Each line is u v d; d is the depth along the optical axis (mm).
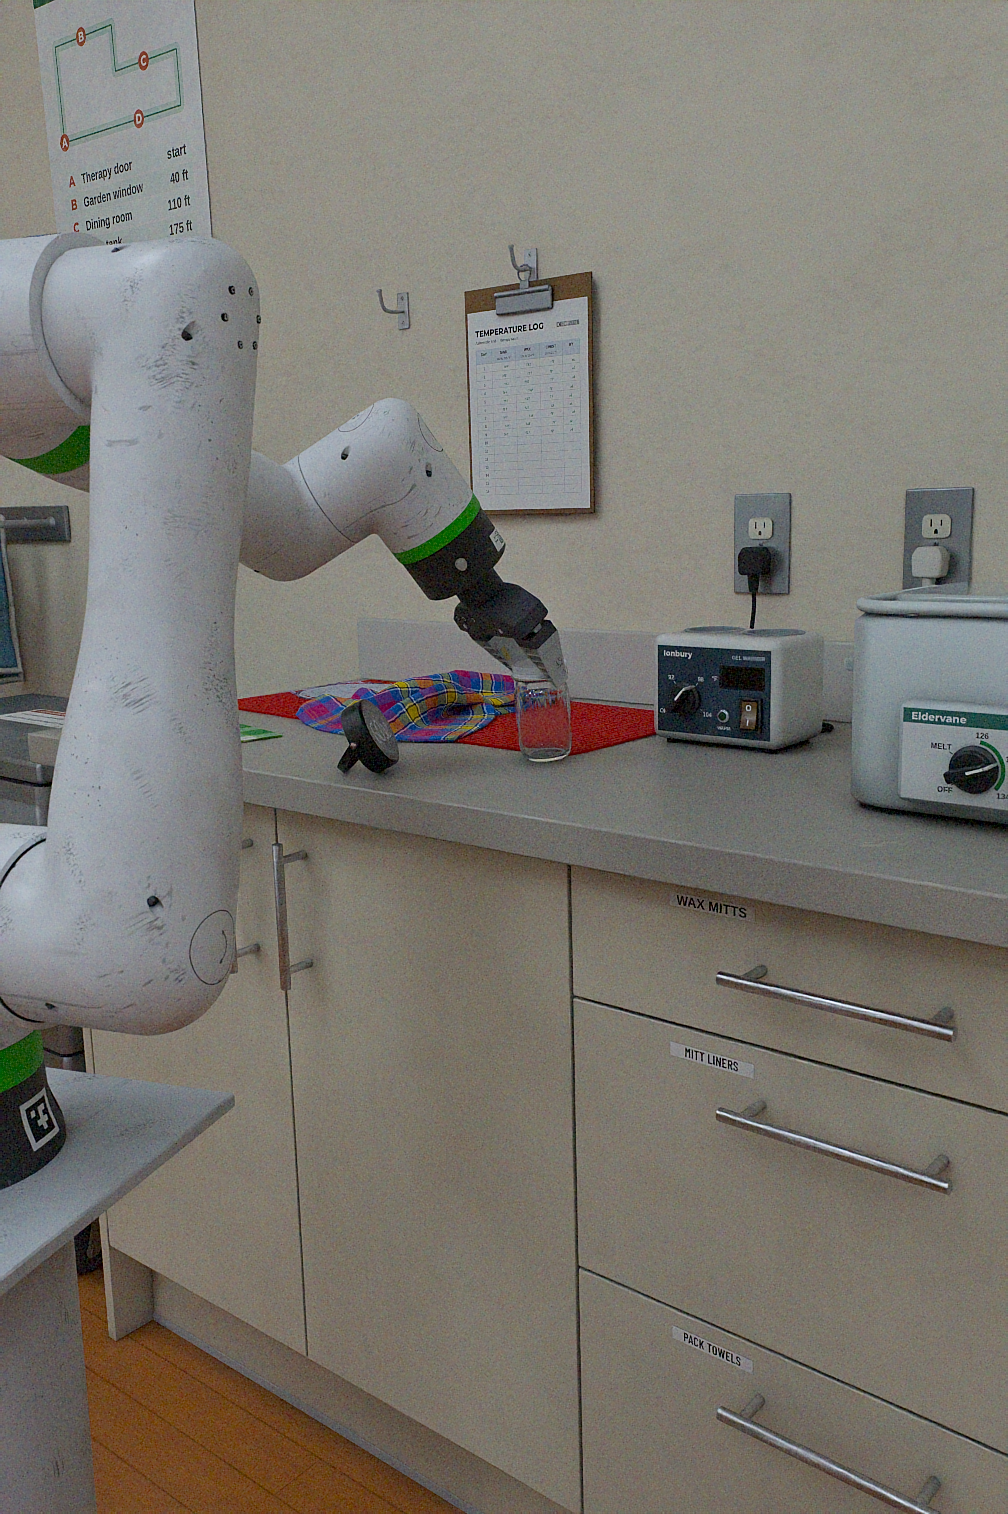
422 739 1587
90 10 2363
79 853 821
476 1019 1352
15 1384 956
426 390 2019
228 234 2240
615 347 1792
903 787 1132
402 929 1400
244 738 1635
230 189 2219
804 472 1647
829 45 1543
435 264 1967
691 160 1676
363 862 1422
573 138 1780
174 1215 1778
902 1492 1122
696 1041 1179
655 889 1179
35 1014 863
